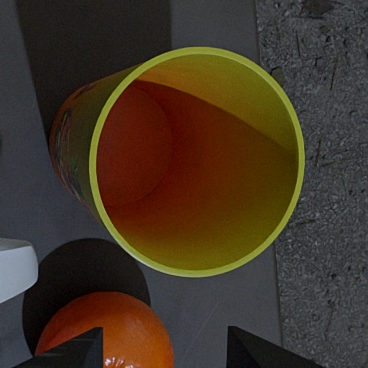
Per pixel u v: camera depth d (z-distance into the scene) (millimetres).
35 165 388
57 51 387
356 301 1565
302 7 1471
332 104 1509
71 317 365
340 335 1560
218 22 412
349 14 1503
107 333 359
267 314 437
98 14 392
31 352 396
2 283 302
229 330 160
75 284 400
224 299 428
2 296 302
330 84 1504
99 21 392
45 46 385
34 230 391
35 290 394
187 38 408
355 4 1506
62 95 389
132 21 398
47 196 391
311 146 1503
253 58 421
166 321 418
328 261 1537
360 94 1527
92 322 361
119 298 374
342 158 1526
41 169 389
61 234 395
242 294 431
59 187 393
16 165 385
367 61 1525
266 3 1444
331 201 1527
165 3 402
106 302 369
